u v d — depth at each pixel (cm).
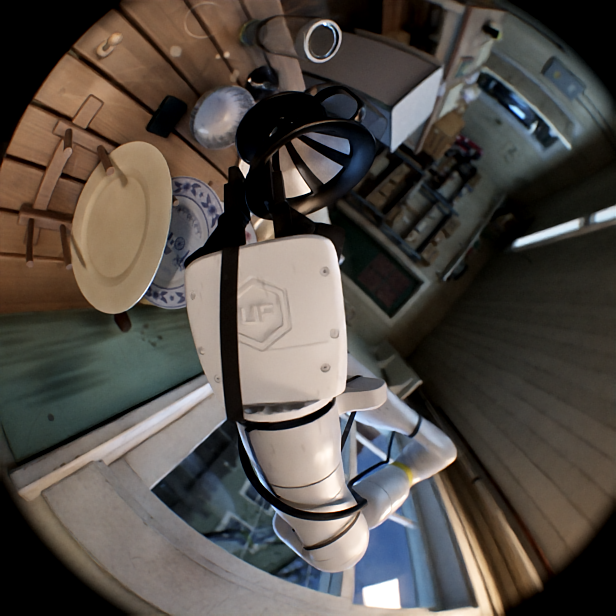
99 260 15.8
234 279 11.6
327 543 10.2
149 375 30.2
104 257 15.8
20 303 10.7
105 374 22.2
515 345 138.0
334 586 18.8
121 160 13.2
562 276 115.1
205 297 11.9
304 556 10.8
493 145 224.0
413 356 319.6
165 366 35.1
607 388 34.9
